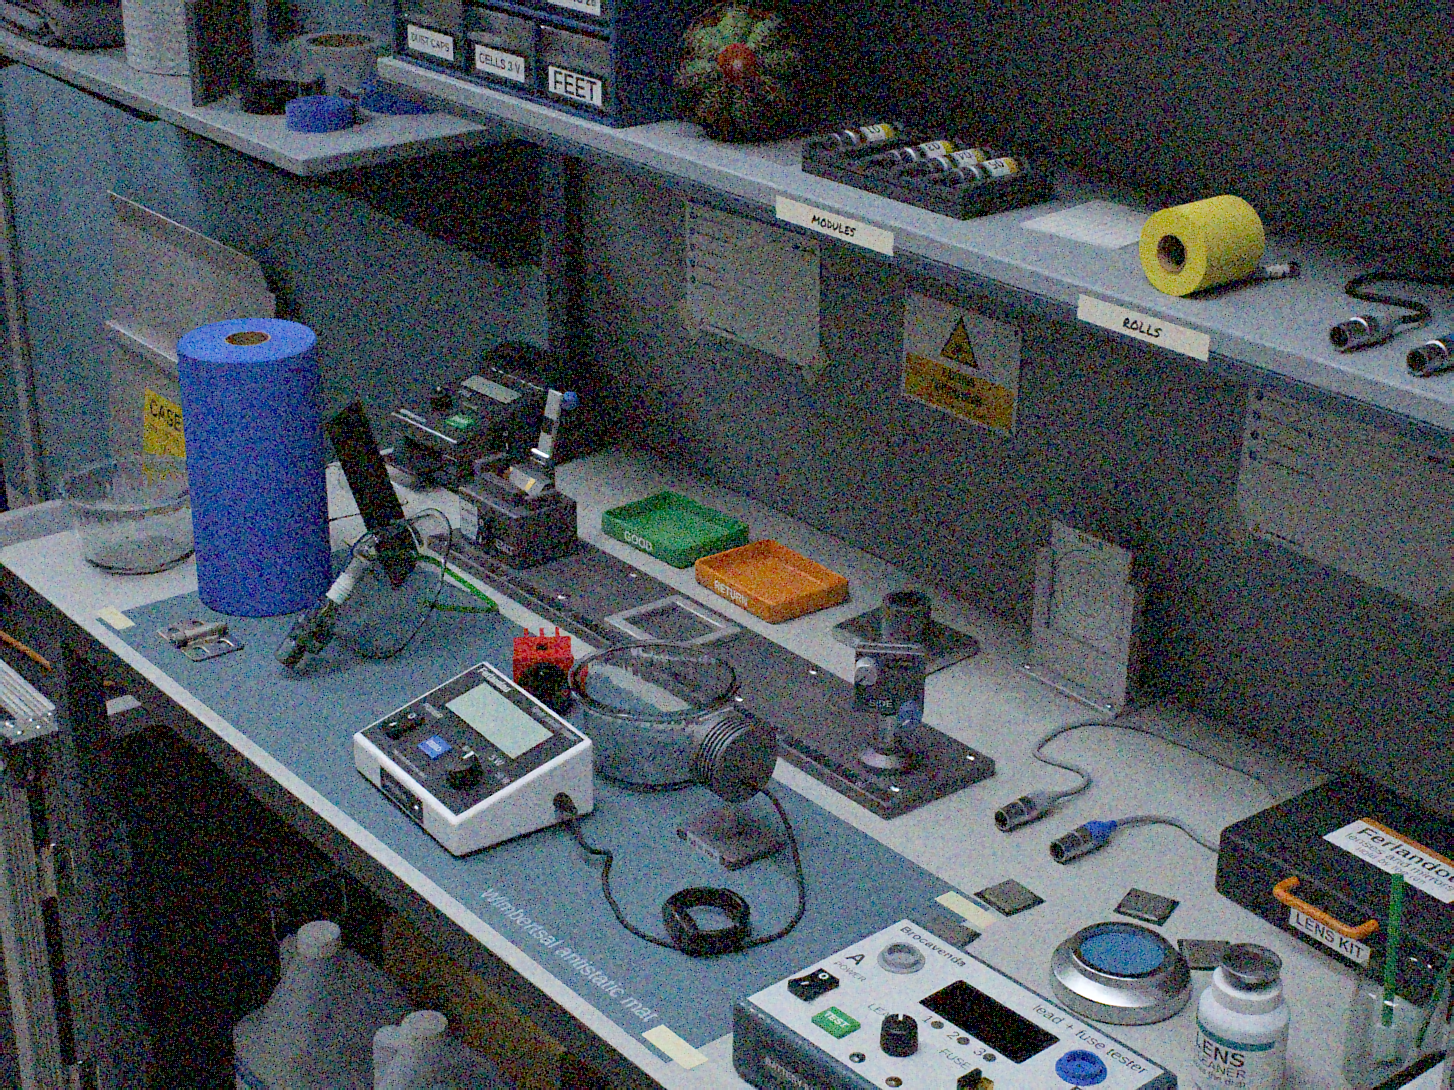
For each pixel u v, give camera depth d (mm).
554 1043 2436
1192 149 1834
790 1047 1445
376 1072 2389
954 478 2151
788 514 2367
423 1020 2317
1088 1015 1563
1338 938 1622
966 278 1709
